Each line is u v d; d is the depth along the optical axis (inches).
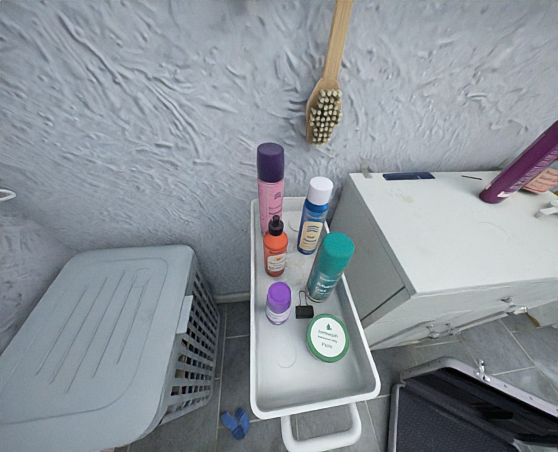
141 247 22.48
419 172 19.75
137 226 21.57
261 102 13.92
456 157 20.06
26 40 10.29
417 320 17.83
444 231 14.56
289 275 16.16
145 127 14.17
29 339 15.76
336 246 10.24
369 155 18.49
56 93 12.08
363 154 18.32
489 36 12.75
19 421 12.88
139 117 13.64
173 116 13.87
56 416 13.13
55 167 15.51
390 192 17.32
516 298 16.01
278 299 10.69
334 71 11.94
